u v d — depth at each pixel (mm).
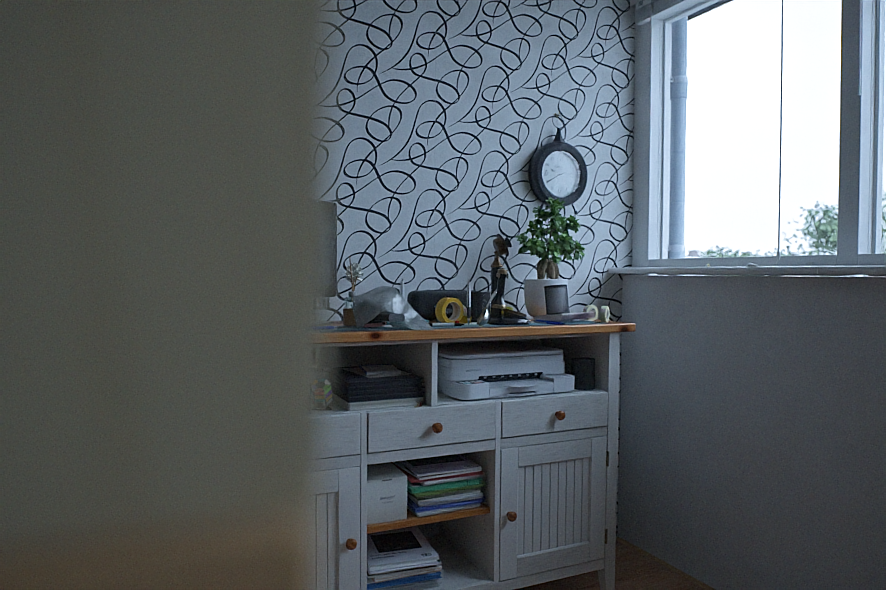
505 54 2452
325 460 1750
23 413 94
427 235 2341
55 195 93
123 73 95
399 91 2278
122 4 94
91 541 98
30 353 94
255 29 102
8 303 92
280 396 110
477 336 1904
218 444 107
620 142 2697
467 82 2388
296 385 111
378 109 2247
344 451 1766
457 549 2215
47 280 94
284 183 106
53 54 91
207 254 103
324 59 107
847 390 1844
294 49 105
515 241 2497
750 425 2146
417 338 1824
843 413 1855
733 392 2209
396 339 1797
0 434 93
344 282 2216
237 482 108
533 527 2049
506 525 1996
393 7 2258
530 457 2025
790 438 2011
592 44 2621
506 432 1981
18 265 92
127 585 92
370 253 2252
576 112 2598
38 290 93
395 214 2287
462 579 1998
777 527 2052
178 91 98
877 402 1766
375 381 1839
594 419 2122
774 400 2063
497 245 2049
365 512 1802
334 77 2178
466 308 2193
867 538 1790
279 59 104
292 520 108
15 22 89
